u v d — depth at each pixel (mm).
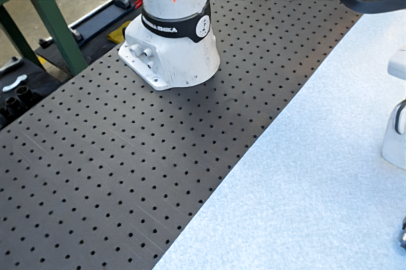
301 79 620
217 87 626
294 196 478
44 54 1751
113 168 536
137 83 650
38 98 1550
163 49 572
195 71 615
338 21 711
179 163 531
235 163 523
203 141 553
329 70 622
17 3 2440
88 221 485
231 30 724
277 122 560
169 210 484
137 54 628
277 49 675
